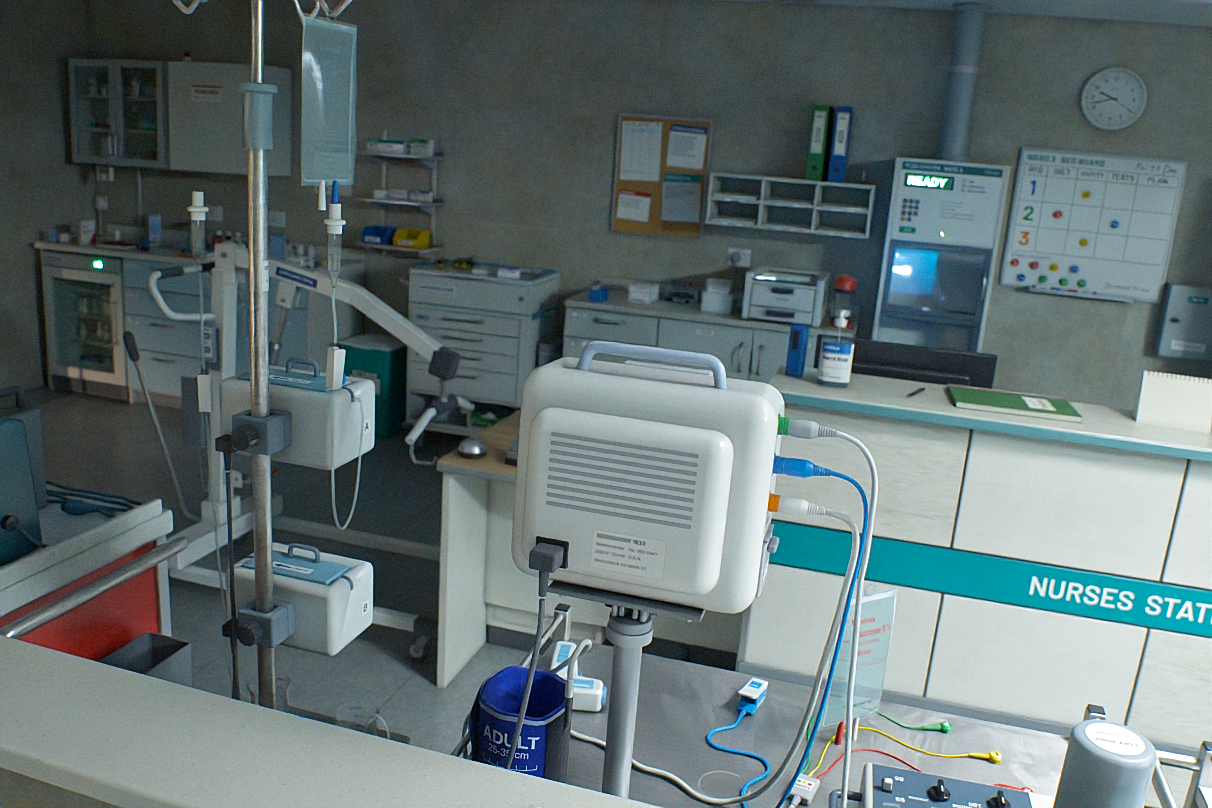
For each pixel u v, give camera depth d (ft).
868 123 15.623
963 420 7.675
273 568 4.765
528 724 3.784
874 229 15.962
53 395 18.846
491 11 16.917
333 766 3.272
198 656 10.029
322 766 3.267
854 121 15.676
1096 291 15.175
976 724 4.715
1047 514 7.794
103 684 3.624
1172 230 14.664
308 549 4.860
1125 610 7.790
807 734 4.537
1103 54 14.456
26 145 18.205
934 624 8.255
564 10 16.566
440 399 10.499
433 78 17.480
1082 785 3.305
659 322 15.521
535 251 17.670
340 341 17.523
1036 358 15.697
